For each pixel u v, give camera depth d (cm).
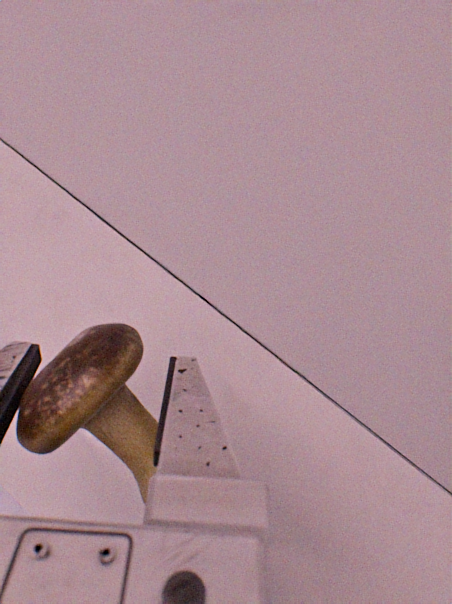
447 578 20.9
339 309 17.7
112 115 18.4
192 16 12.5
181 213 20.4
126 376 11.3
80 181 25.1
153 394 22.9
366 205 13.2
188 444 10.4
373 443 23.2
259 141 14.2
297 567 20.4
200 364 23.8
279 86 12.2
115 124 18.8
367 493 22.1
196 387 12.1
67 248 25.7
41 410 10.6
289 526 21.1
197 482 9.2
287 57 11.5
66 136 22.4
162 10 13.0
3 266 24.8
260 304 21.6
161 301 25.0
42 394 10.8
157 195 20.7
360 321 17.4
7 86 22.7
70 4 15.3
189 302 25.2
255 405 23.3
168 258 24.7
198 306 25.2
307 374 23.7
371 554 21.0
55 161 25.4
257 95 12.9
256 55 12.0
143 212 22.8
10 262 24.9
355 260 15.2
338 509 21.6
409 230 12.8
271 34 11.3
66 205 26.9
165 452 10.1
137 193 21.8
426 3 8.7
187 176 18.1
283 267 18.2
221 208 18.1
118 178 21.9
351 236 14.5
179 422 10.9
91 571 6.7
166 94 15.4
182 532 7.3
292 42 11.1
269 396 23.5
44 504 20.2
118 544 7.0
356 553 20.9
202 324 24.8
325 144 12.6
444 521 22.0
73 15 15.6
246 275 20.6
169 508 8.7
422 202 11.9
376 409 21.5
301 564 20.5
